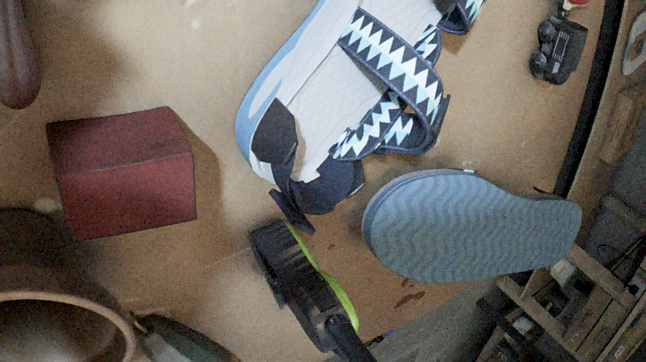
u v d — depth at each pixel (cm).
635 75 191.8
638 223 203.1
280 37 34.2
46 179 30.5
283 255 35.0
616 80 181.7
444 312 237.4
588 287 238.6
